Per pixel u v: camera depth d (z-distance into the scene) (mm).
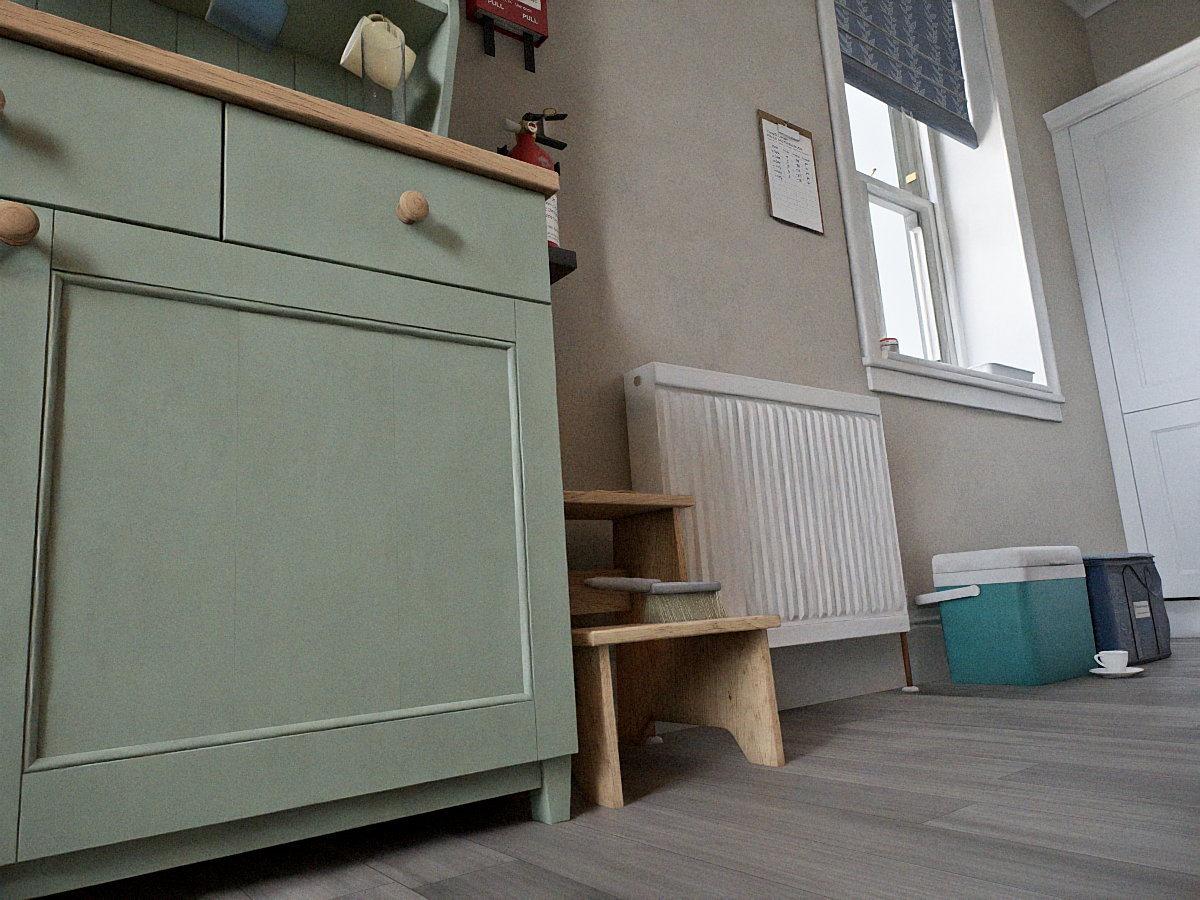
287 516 891
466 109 1701
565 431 1698
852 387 2327
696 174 2097
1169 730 1356
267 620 859
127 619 785
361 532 937
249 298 903
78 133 832
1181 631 3101
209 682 816
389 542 954
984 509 2631
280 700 852
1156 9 3810
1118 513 3228
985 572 2121
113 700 766
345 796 866
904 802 1017
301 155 971
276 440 899
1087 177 3410
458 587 996
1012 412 2832
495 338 1087
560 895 769
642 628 1157
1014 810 949
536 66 1840
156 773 769
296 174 963
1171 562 3093
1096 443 3228
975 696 1906
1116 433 3268
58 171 814
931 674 2262
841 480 2005
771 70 2382
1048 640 2068
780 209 2260
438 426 1020
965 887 721
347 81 1508
